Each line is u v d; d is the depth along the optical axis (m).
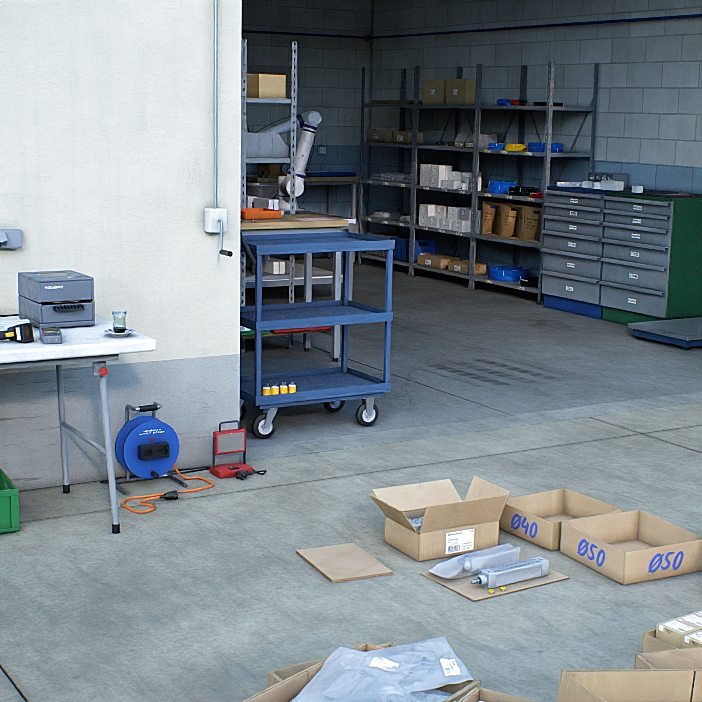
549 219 10.602
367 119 13.961
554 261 10.588
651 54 10.265
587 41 10.900
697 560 4.568
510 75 11.832
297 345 8.811
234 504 5.256
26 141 5.143
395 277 12.502
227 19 5.486
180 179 5.502
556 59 11.262
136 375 5.553
